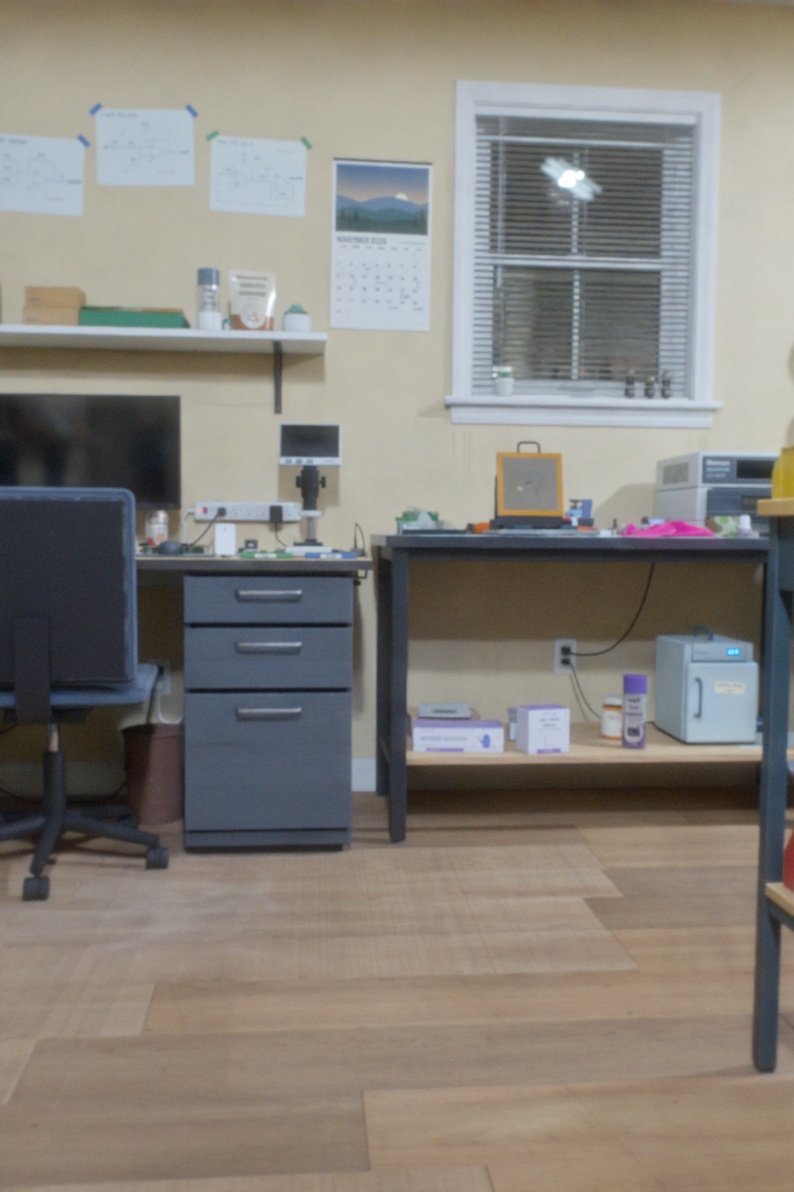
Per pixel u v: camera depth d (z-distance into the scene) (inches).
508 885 94.32
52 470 115.68
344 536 126.23
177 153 121.41
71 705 91.74
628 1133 55.59
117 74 120.24
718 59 126.45
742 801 124.59
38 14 119.01
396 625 104.52
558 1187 50.95
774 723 60.35
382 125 123.36
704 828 113.08
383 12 122.48
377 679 124.24
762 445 130.22
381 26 122.56
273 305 117.12
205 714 99.72
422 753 109.23
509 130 128.88
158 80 120.70
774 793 60.64
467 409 126.00
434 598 127.75
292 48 121.81
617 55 125.31
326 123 122.75
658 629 130.60
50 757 98.18
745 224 128.14
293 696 100.38
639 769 131.04
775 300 129.12
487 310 126.44
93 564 87.87
